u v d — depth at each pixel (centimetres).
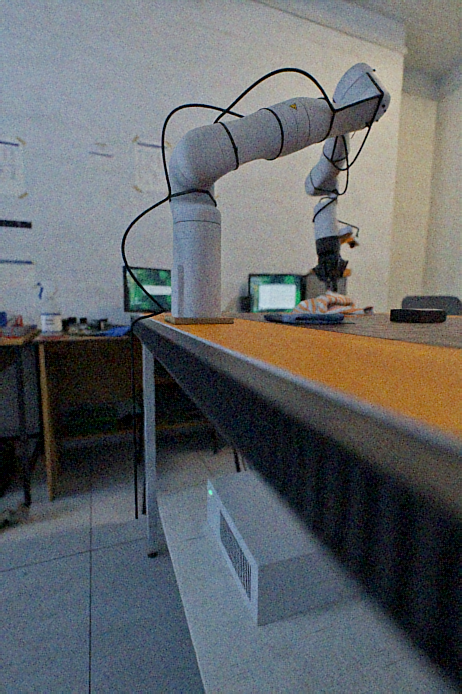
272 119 63.3
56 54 187.7
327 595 78.6
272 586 73.2
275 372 22.0
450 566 8.0
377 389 16.5
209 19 214.0
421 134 328.7
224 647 68.8
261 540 79.0
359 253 276.6
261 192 240.2
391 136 274.1
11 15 178.7
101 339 152.4
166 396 166.2
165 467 191.0
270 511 90.0
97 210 204.3
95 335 158.2
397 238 333.5
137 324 84.6
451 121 318.6
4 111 182.5
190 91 215.1
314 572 76.5
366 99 68.6
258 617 73.0
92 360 204.6
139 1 199.0
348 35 249.7
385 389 16.5
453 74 315.2
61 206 197.3
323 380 18.3
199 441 226.9
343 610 77.4
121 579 113.9
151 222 216.2
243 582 79.8
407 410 13.3
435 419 12.3
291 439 14.3
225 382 22.2
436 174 334.2
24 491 153.2
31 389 203.1
